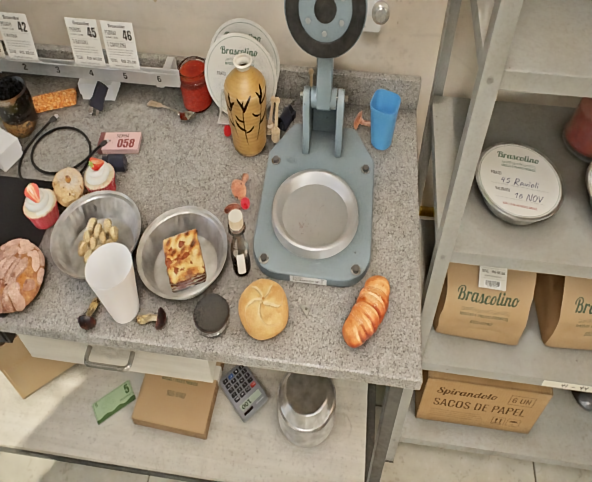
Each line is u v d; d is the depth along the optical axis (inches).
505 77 30.71
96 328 39.35
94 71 48.58
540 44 31.61
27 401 66.17
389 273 41.58
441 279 43.38
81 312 40.09
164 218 42.75
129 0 52.04
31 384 65.55
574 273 40.89
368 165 46.51
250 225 44.29
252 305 37.96
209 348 38.37
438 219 42.81
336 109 47.01
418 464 69.41
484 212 43.13
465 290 50.37
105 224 42.80
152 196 46.12
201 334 38.72
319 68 42.31
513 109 49.60
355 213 42.62
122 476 69.11
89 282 36.62
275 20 51.30
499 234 41.93
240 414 64.09
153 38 54.51
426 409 63.78
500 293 49.91
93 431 64.06
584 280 49.28
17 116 48.14
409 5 48.48
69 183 44.30
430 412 64.17
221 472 61.33
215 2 50.92
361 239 42.25
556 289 52.25
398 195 45.81
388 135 47.21
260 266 41.33
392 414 43.84
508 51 29.50
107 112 51.95
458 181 36.23
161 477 62.91
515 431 64.34
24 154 48.89
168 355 42.01
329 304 40.17
